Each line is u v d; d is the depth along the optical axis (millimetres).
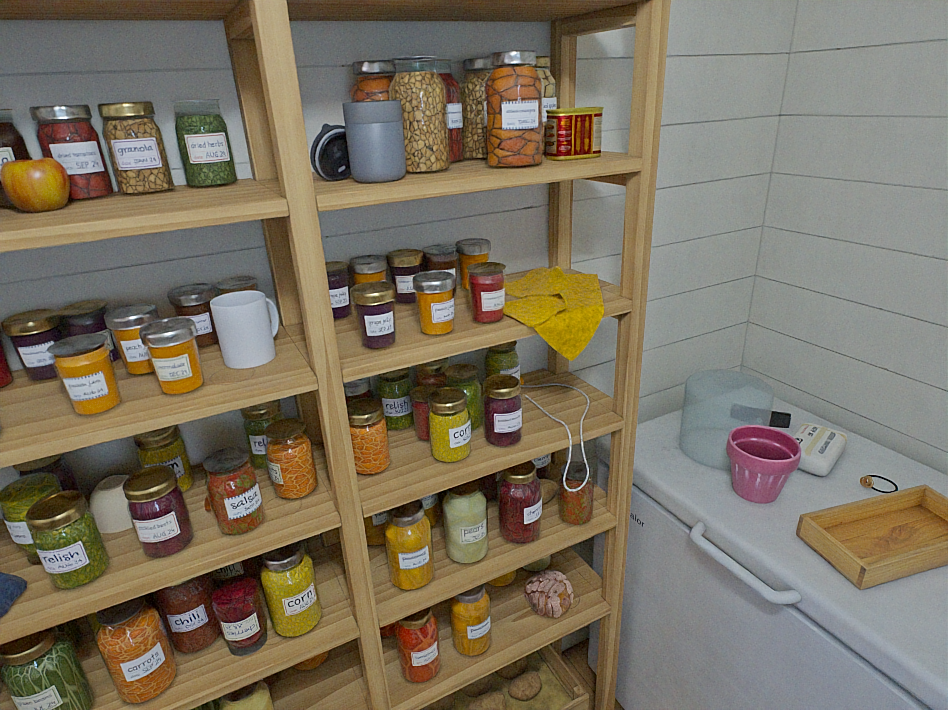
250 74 928
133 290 1003
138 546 946
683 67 1365
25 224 696
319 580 1213
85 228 690
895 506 1200
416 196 862
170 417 809
